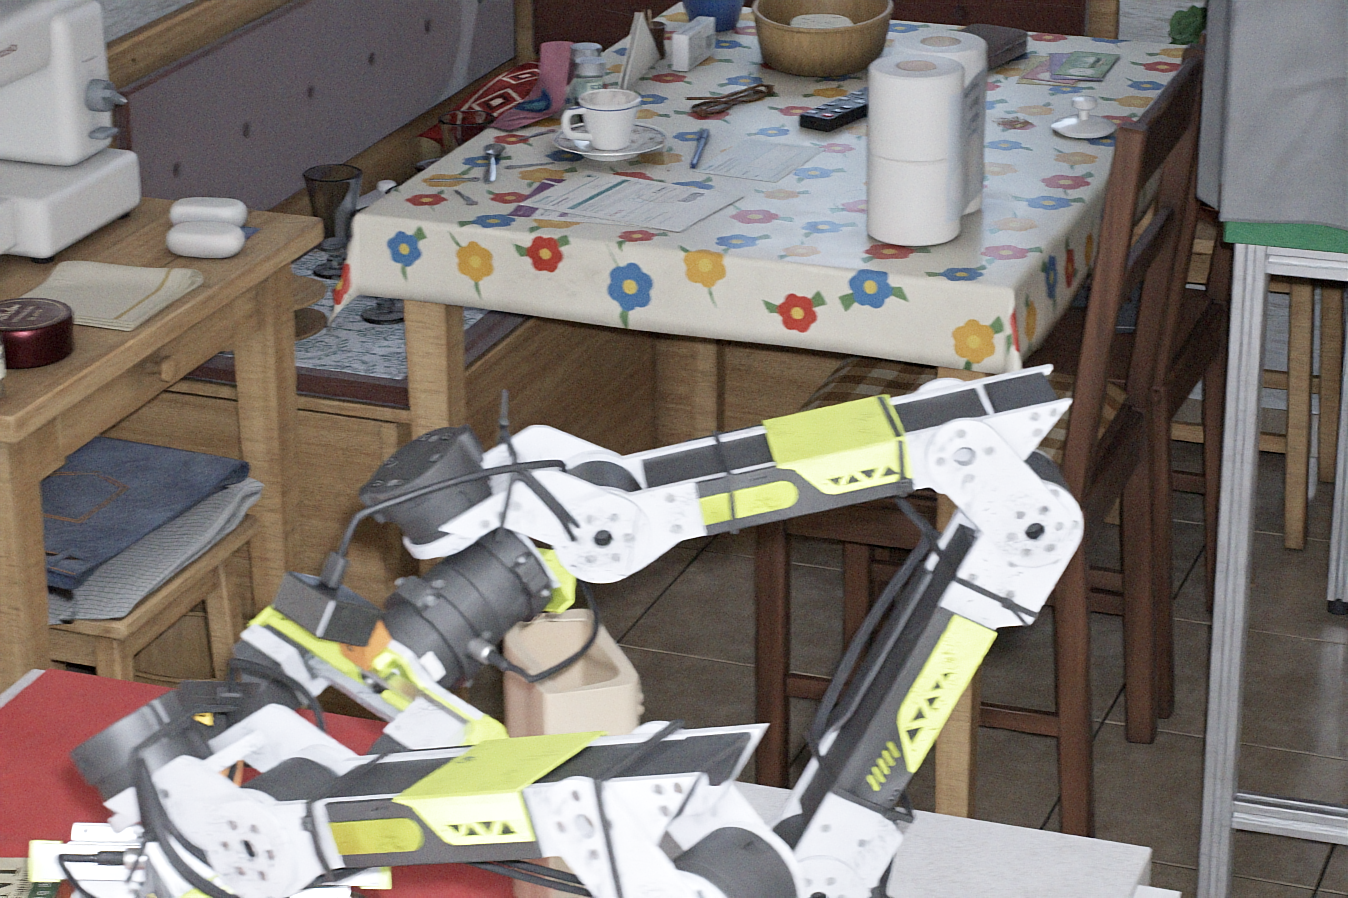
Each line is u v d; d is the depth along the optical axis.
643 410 4.855
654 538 1.854
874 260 3.552
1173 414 4.127
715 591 4.569
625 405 4.781
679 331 3.614
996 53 4.257
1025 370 1.900
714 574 4.622
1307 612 4.488
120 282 3.494
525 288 3.670
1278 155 3.225
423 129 4.937
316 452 4.090
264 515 3.792
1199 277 4.615
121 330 3.368
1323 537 4.725
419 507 1.834
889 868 1.962
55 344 3.271
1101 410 3.630
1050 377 3.958
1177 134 3.734
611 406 4.728
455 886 2.255
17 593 3.254
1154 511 4.088
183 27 4.210
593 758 1.485
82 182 3.604
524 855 1.471
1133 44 4.376
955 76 3.536
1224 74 3.236
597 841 1.443
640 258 3.607
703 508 1.846
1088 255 3.768
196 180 4.248
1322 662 4.342
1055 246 3.616
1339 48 3.171
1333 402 4.857
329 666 1.864
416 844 1.506
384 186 4.523
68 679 2.562
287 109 4.463
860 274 3.521
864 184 3.807
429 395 3.817
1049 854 2.291
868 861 1.945
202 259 3.578
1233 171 3.238
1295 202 3.241
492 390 4.308
